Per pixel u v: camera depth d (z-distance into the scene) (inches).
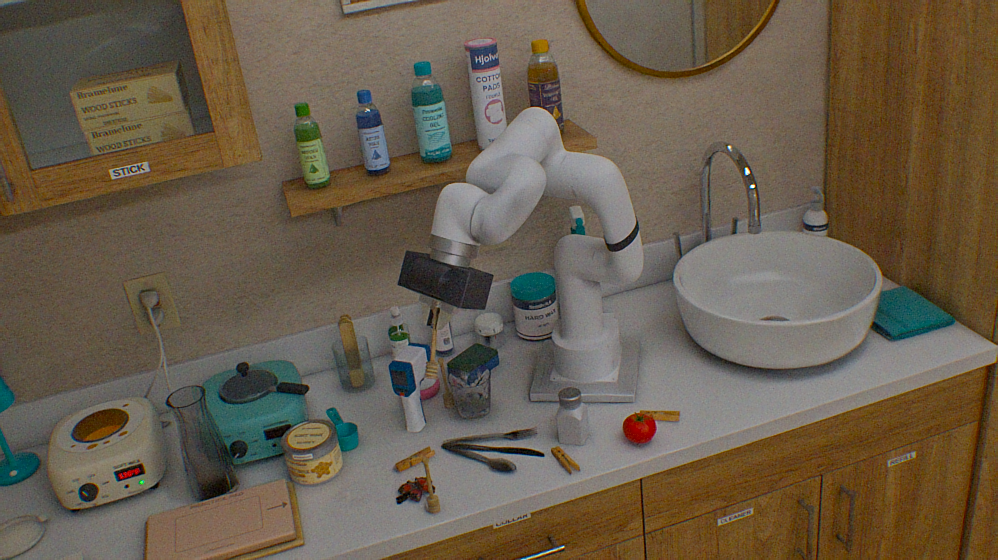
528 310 75.20
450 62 70.12
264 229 70.93
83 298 68.77
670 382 68.82
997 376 68.83
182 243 69.42
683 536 66.36
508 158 55.24
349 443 65.78
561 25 71.58
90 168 53.87
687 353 72.07
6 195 51.54
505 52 71.10
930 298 73.90
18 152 52.29
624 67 74.57
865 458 69.05
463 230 53.25
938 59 66.54
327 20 66.17
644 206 80.33
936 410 69.37
